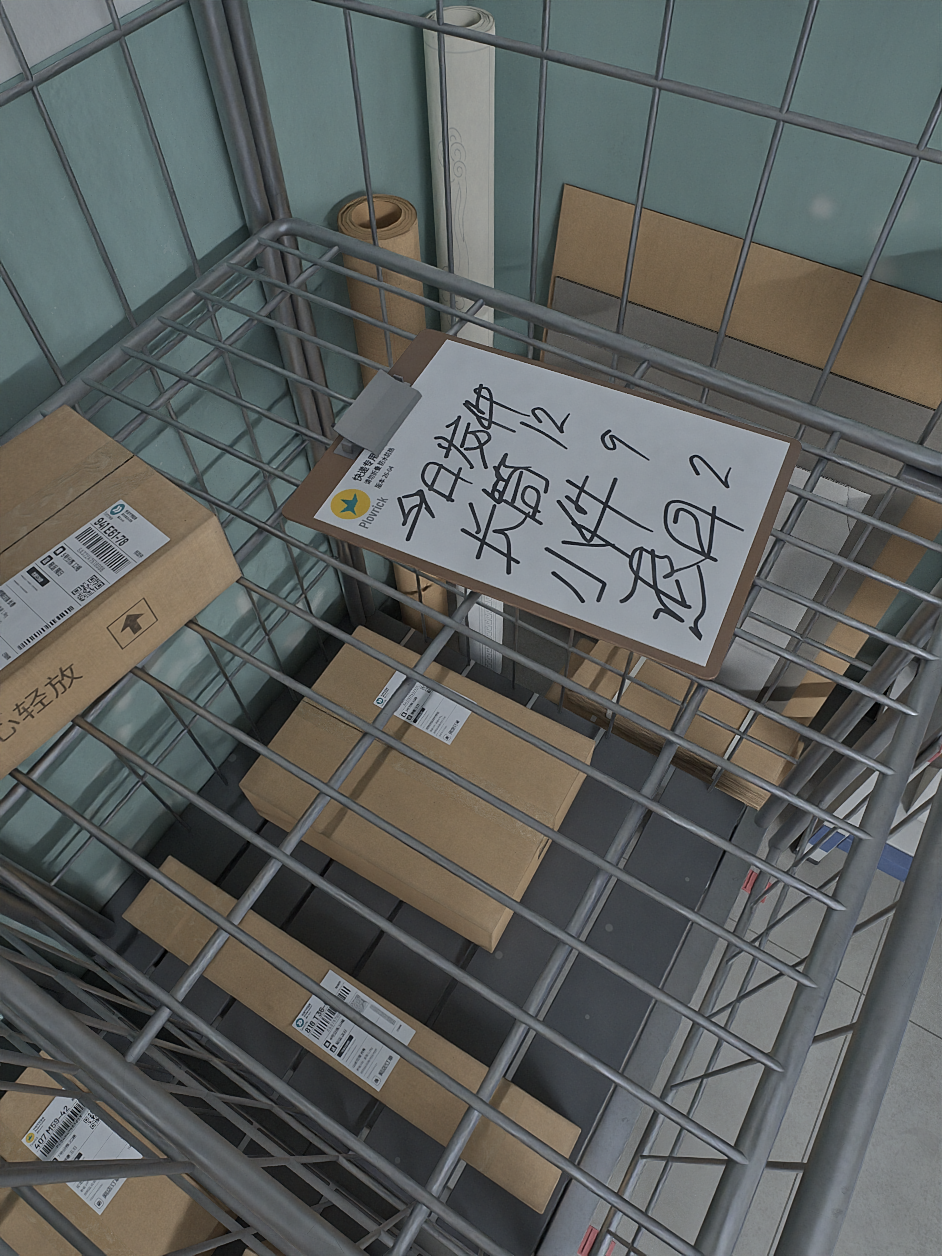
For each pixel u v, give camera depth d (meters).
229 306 0.720
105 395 0.736
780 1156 1.145
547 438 0.618
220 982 1.019
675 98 0.924
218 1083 1.212
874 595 1.222
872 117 0.834
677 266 1.064
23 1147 0.941
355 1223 0.962
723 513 0.575
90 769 1.005
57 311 0.690
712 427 0.620
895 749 0.485
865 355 1.010
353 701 1.195
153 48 0.658
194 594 0.531
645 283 1.102
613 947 1.120
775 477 0.592
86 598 0.473
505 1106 0.941
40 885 0.954
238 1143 1.008
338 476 0.604
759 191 0.551
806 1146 1.151
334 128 0.876
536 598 0.541
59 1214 0.414
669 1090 0.995
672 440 0.614
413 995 1.094
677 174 0.988
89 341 0.731
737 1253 1.088
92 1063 0.405
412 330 0.980
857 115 0.840
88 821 0.473
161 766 1.139
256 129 0.739
